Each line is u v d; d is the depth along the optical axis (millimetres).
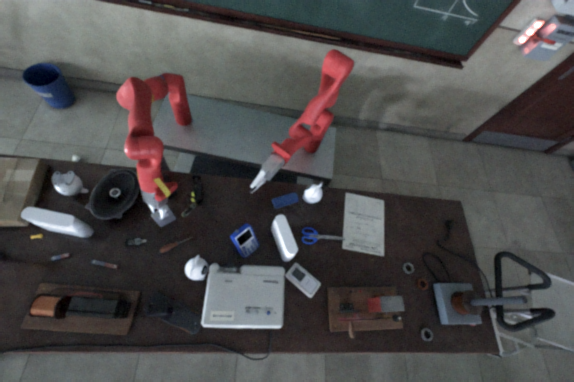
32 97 2274
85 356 1647
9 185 1064
